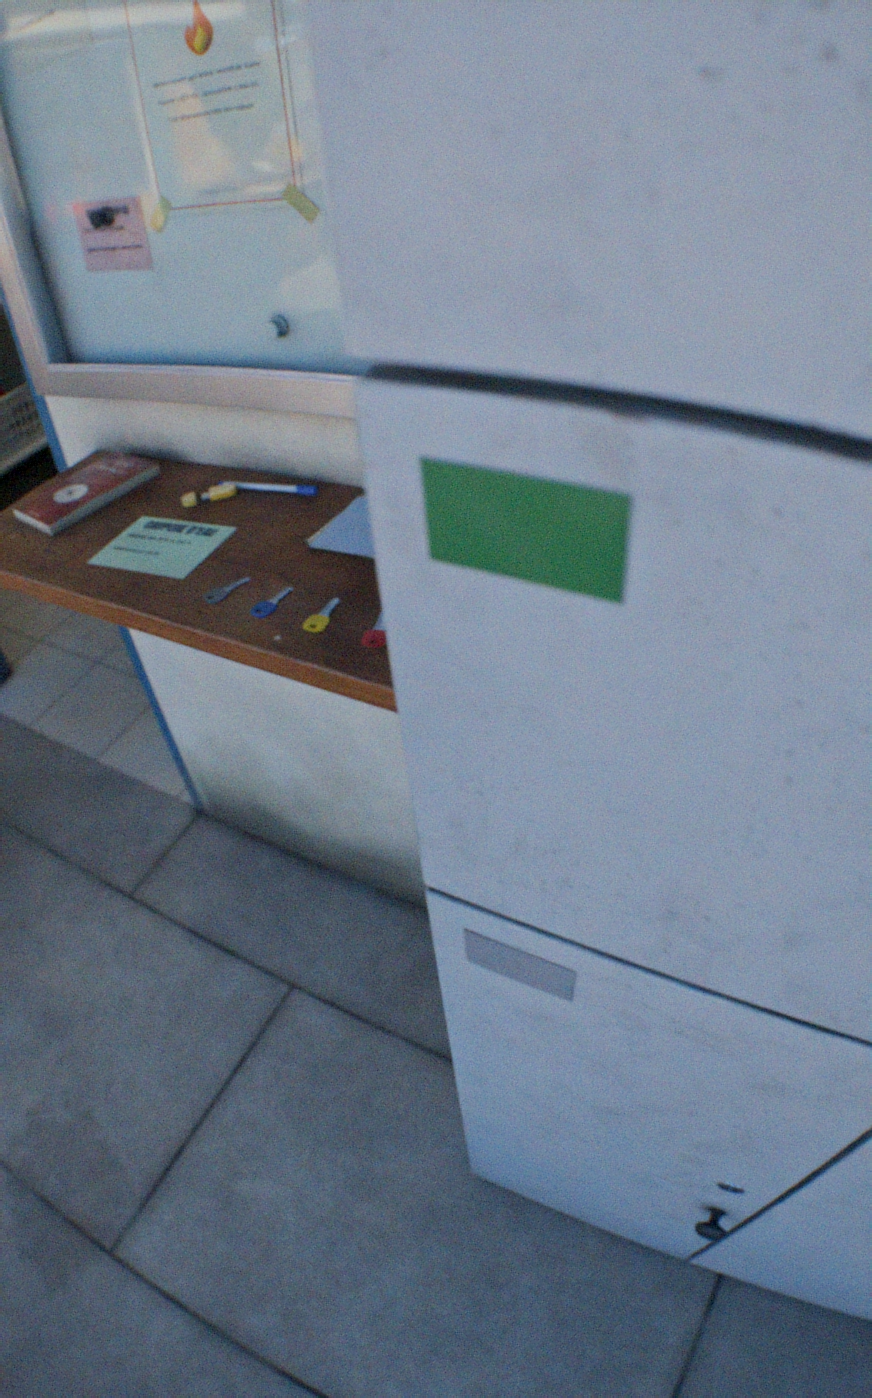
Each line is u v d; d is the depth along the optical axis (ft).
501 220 0.673
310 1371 3.035
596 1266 3.352
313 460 2.992
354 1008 4.549
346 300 0.809
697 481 0.767
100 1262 3.422
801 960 1.196
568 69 0.545
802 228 0.554
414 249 0.732
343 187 0.714
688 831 1.123
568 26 0.518
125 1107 4.102
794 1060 1.415
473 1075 2.334
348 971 4.738
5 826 5.766
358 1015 4.513
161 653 4.534
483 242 0.696
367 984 4.664
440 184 0.671
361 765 4.279
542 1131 2.443
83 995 4.661
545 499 0.867
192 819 5.723
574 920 1.432
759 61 0.475
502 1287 3.316
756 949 1.233
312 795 4.771
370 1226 3.588
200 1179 3.790
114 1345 3.093
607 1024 1.665
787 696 0.885
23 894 5.271
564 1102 2.144
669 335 0.678
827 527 0.726
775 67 0.472
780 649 0.848
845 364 0.614
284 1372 3.030
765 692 0.897
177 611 2.442
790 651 0.843
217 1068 4.287
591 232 0.643
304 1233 3.568
